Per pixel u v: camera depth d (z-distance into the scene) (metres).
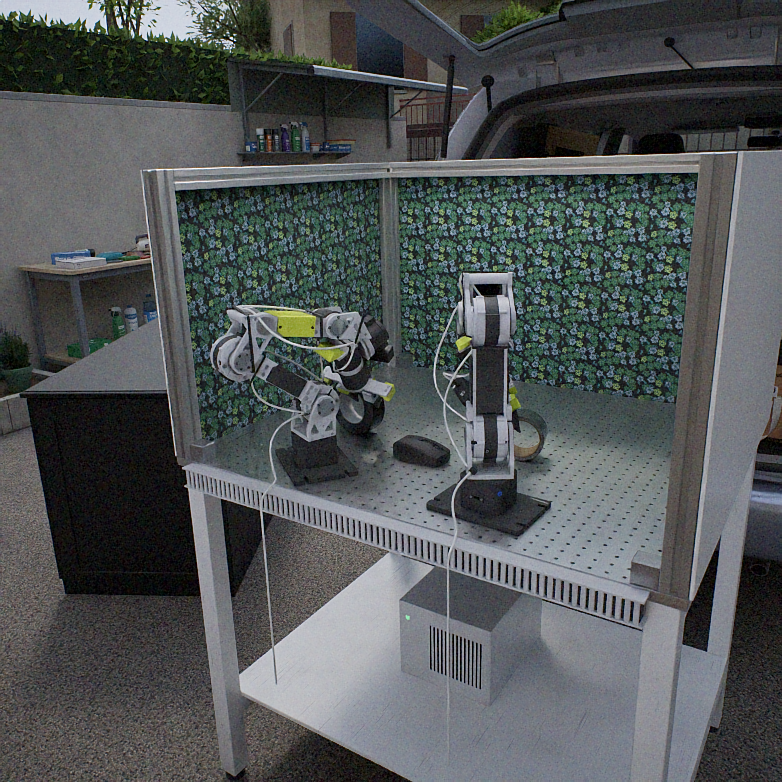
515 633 1.726
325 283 1.867
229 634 1.658
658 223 1.665
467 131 2.548
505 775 1.466
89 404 2.332
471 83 2.429
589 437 1.561
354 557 2.747
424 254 2.027
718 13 1.933
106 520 2.461
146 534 2.466
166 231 1.373
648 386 1.776
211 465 1.474
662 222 1.659
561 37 2.191
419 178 1.974
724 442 1.022
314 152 6.938
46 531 3.017
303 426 1.460
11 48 5.119
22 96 4.757
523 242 1.857
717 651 1.797
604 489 1.315
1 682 2.128
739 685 2.028
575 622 1.941
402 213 2.032
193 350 1.523
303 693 1.711
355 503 1.290
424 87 7.010
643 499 1.272
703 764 1.769
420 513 1.246
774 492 1.885
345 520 1.259
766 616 2.325
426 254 2.024
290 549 2.818
